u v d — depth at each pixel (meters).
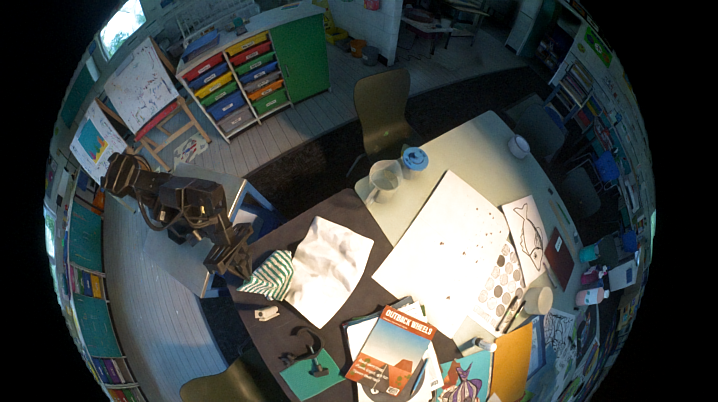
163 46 1.300
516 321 0.456
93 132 0.552
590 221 1.170
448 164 0.665
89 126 0.478
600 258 0.547
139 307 0.989
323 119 1.576
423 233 0.574
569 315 0.415
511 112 1.661
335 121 1.563
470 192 0.612
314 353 0.452
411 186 0.635
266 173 1.403
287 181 1.373
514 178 0.644
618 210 1.157
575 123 1.752
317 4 1.740
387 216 0.601
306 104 1.653
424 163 0.565
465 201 0.602
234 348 0.966
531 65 2.332
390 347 0.447
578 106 0.928
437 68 1.889
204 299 1.075
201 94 1.013
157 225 0.618
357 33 1.872
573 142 1.583
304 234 0.586
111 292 0.983
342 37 2.021
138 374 0.679
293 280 0.510
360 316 0.501
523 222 0.567
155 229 0.267
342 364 0.451
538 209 0.594
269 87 1.303
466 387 0.391
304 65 1.297
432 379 0.407
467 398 0.373
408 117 1.573
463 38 2.364
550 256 0.514
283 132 1.539
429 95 1.690
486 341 0.395
